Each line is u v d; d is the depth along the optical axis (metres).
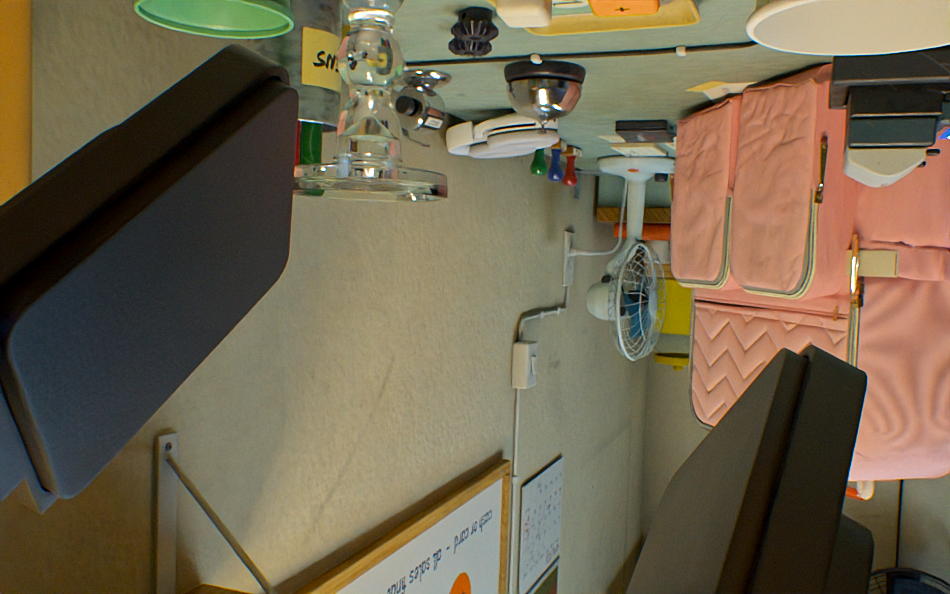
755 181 0.865
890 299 0.784
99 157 0.070
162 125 0.074
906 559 2.598
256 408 0.803
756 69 0.822
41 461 0.075
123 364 0.079
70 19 0.581
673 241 1.055
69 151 0.586
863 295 0.781
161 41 0.662
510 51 0.784
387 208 1.031
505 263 1.445
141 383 0.084
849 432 0.070
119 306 0.073
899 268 0.748
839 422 0.070
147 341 0.081
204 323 0.091
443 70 0.875
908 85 0.575
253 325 0.792
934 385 0.791
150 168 0.071
